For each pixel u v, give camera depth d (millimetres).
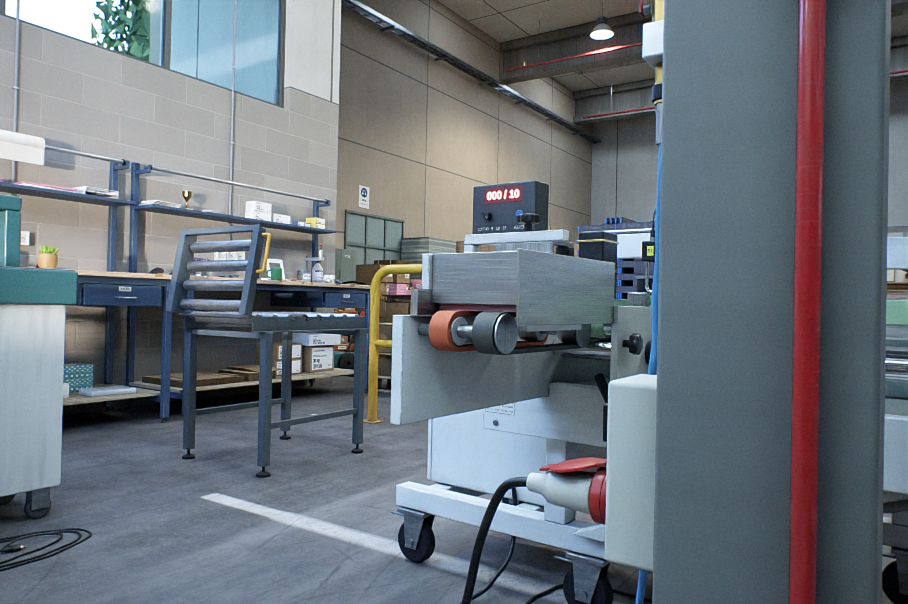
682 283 623
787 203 575
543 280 1102
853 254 547
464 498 1871
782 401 574
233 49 5293
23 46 4052
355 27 10281
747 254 592
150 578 1818
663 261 633
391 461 3218
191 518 2321
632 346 1316
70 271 2304
